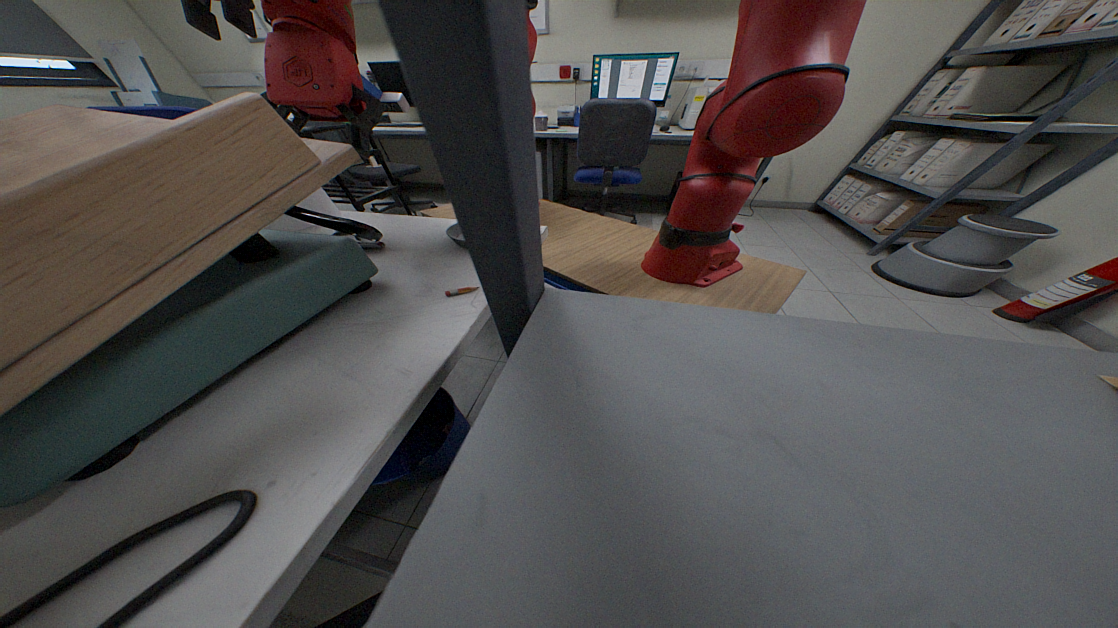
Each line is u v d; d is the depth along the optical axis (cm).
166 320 18.6
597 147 158.0
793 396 13.3
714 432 11.9
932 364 14.8
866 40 157.3
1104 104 119.8
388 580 52.8
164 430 19.6
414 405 21.5
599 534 9.2
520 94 9.9
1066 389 13.6
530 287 17.1
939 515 9.6
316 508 15.8
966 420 12.3
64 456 15.5
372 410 20.8
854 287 144.4
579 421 12.4
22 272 11.8
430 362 24.5
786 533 9.2
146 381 17.8
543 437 11.8
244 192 18.0
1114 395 13.3
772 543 9.0
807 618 7.7
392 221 52.0
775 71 26.1
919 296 137.8
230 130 16.5
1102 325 108.4
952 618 7.7
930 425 12.1
